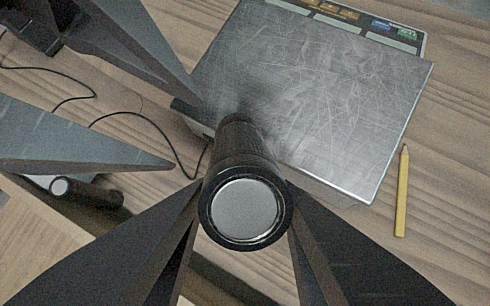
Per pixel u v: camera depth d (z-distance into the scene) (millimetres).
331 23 425
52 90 535
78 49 133
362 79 354
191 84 124
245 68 376
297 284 88
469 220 396
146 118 492
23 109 83
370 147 328
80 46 130
